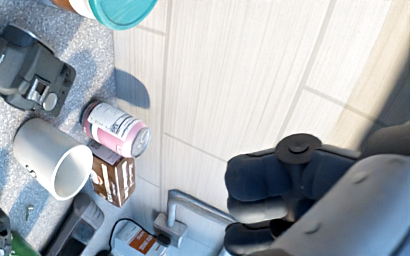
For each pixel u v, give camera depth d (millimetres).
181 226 736
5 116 277
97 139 435
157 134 543
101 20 217
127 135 413
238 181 64
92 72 423
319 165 57
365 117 327
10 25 204
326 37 293
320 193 56
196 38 375
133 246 774
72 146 302
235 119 433
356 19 262
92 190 564
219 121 450
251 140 444
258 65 359
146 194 731
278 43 327
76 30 346
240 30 339
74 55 365
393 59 264
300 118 378
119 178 495
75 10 231
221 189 561
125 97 520
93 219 531
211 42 369
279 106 382
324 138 378
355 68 297
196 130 487
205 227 700
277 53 336
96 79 441
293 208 73
